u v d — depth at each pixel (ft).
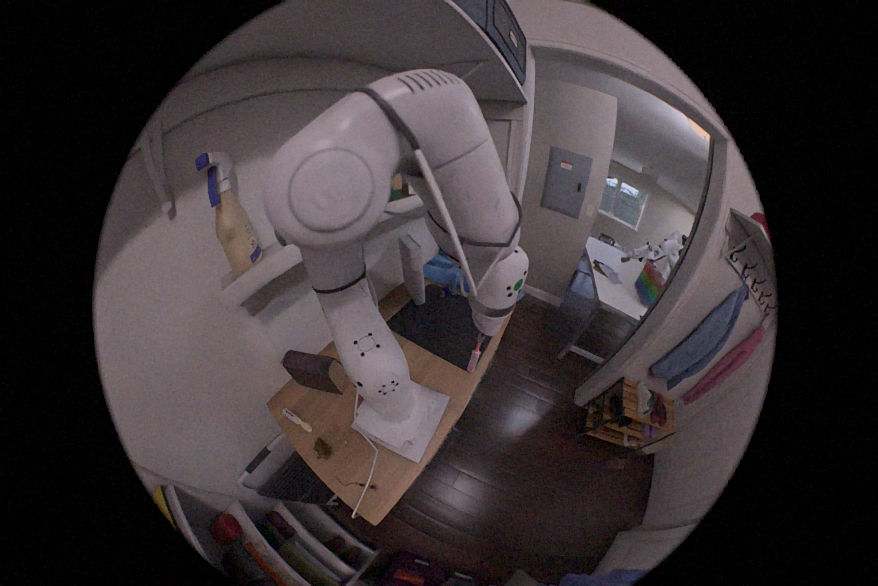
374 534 1.879
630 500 1.363
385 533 1.935
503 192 0.446
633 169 7.322
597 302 3.495
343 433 1.193
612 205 11.003
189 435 0.416
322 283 0.746
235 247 0.589
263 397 1.215
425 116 0.234
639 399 2.165
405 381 0.772
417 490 2.763
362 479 0.946
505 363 5.092
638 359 2.308
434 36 0.354
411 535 1.953
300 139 0.169
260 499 1.004
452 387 1.538
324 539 1.392
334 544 1.224
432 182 0.294
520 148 1.858
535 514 2.097
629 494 1.526
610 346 5.273
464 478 2.963
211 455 0.577
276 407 1.237
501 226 0.509
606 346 5.291
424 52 0.551
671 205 6.473
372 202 0.295
